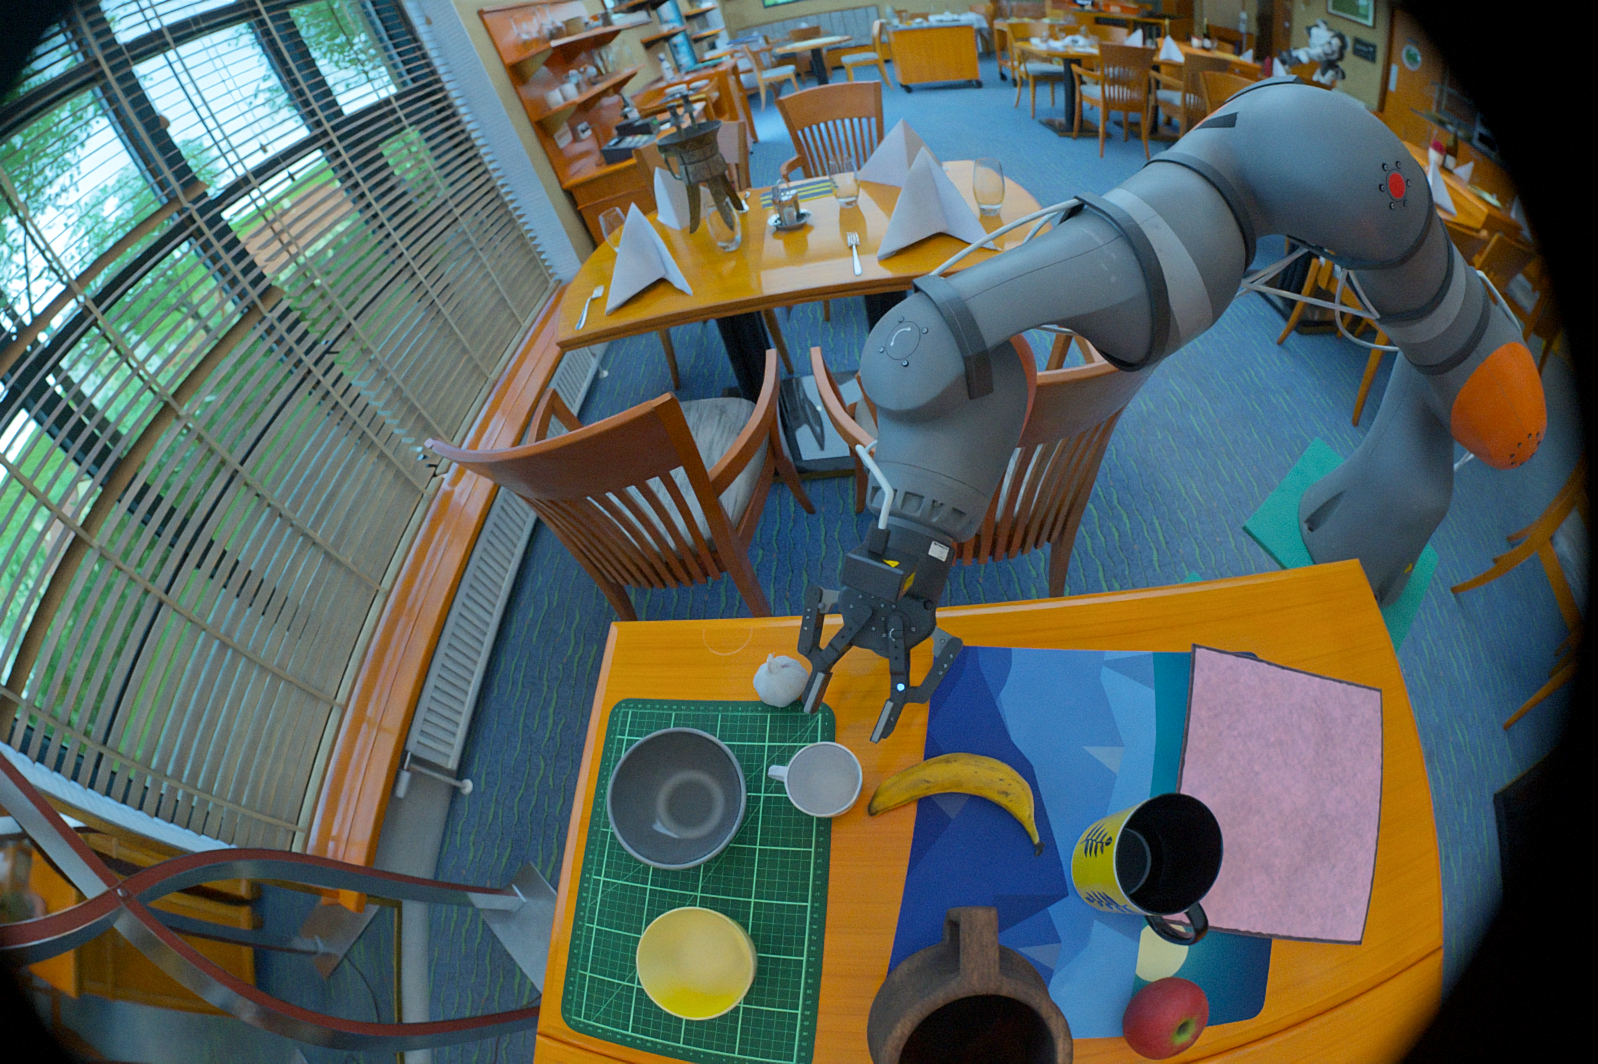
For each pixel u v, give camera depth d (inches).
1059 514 35.96
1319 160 6.85
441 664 54.38
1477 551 28.72
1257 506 47.45
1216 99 62.58
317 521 48.19
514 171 78.32
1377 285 8.49
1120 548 51.12
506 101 68.94
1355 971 6.51
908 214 39.99
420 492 63.04
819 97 74.13
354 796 42.68
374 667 52.08
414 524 62.16
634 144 83.83
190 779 29.63
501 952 42.65
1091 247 11.90
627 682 22.94
